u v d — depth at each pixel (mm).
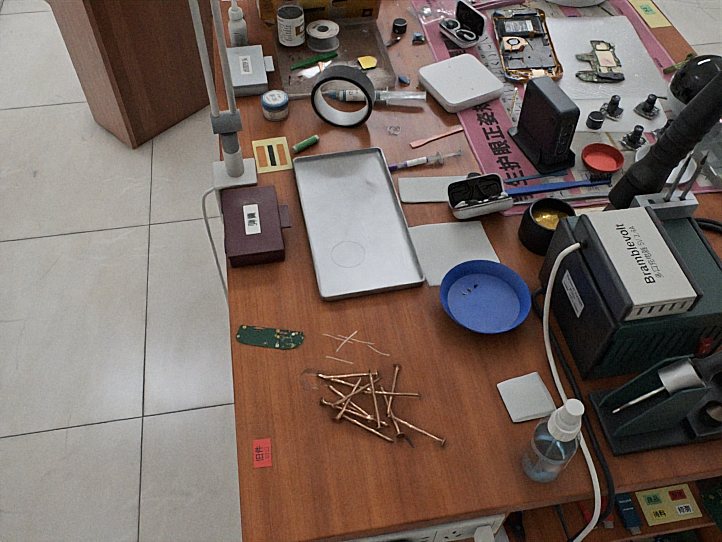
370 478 657
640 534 956
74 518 1360
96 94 1991
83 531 1344
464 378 728
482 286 797
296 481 654
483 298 786
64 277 1748
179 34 1952
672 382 621
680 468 667
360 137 977
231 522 1359
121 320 1665
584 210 889
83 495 1390
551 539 950
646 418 647
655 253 648
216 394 1540
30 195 1934
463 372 733
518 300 783
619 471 664
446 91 1013
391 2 1212
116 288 1728
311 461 667
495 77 1037
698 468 667
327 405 706
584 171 934
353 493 647
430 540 695
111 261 1784
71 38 1864
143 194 1942
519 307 777
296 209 884
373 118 1005
